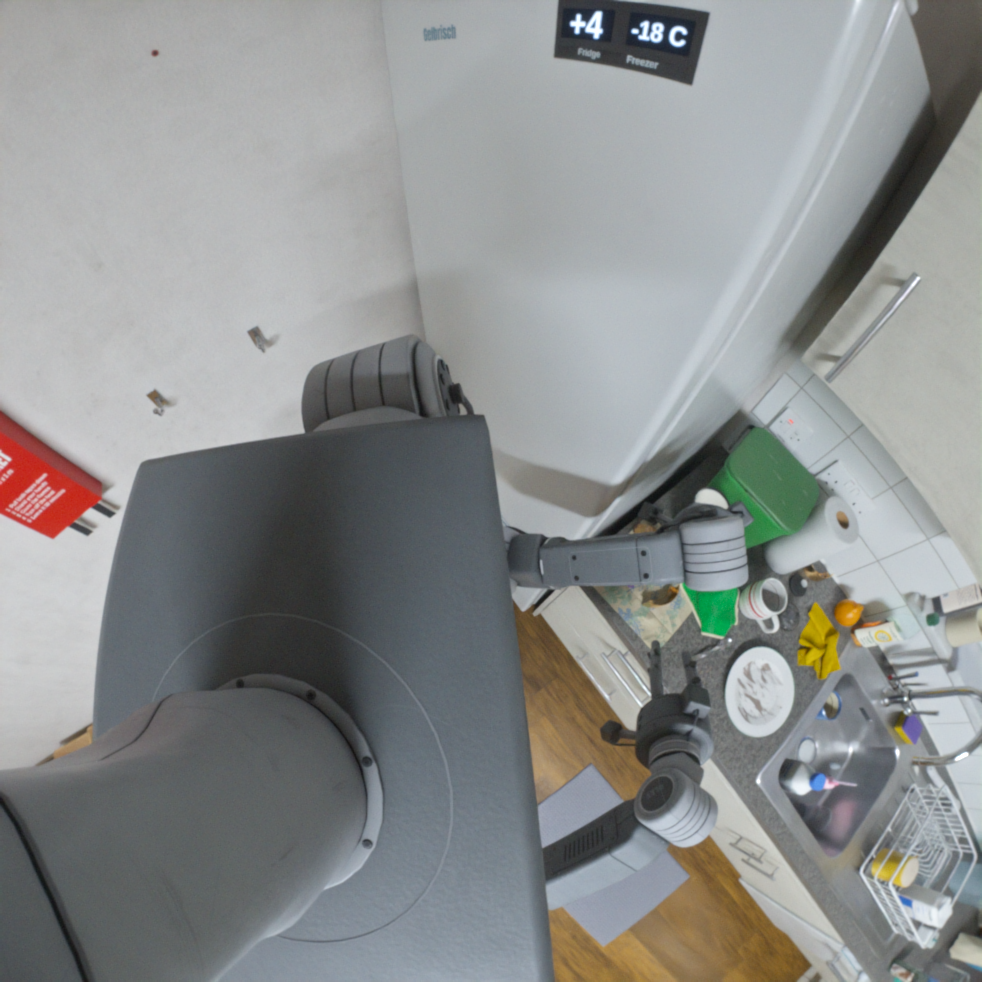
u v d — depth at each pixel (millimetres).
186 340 489
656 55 127
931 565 464
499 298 464
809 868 419
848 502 620
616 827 298
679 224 207
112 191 256
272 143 341
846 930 301
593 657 1131
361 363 229
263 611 122
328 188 442
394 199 517
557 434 538
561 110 210
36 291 264
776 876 607
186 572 128
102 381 427
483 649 117
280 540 134
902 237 188
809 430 646
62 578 595
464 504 140
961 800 366
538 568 468
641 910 956
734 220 172
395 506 140
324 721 100
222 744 55
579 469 537
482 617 122
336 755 89
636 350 320
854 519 565
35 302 272
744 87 107
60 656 734
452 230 453
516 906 78
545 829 1174
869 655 627
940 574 446
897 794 449
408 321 761
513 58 198
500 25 177
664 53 123
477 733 105
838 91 74
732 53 96
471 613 122
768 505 611
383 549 133
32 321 284
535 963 67
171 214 332
